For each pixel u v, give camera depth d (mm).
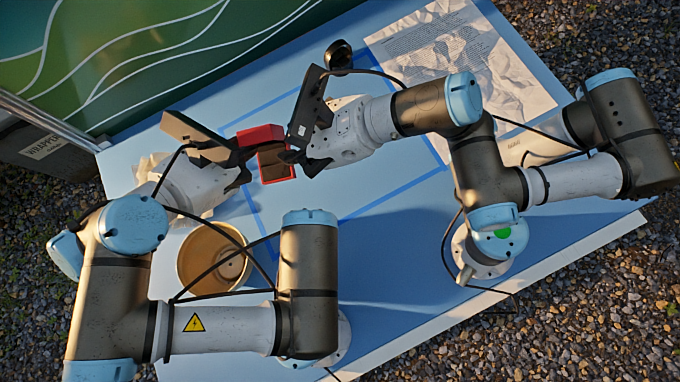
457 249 835
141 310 391
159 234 406
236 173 590
